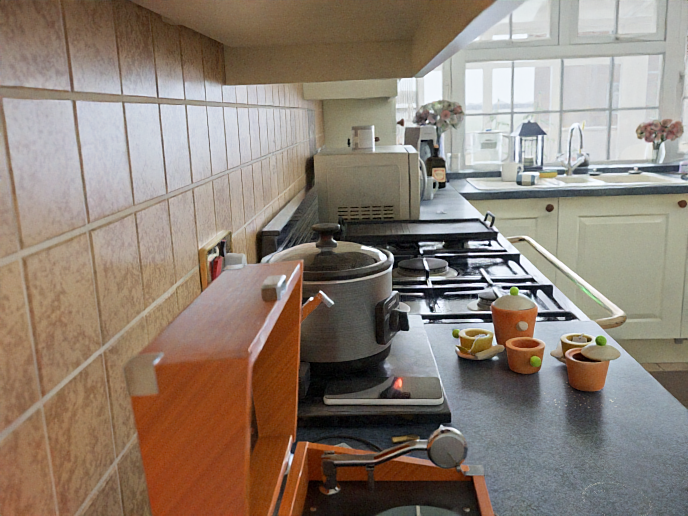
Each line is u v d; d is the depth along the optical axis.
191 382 0.341
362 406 0.827
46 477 0.438
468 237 1.803
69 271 0.478
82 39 0.509
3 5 0.402
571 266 3.183
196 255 0.813
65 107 0.479
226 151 0.996
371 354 0.907
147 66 0.656
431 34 0.649
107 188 0.550
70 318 0.478
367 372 0.935
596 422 0.804
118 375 0.562
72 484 0.474
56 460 0.452
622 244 3.148
